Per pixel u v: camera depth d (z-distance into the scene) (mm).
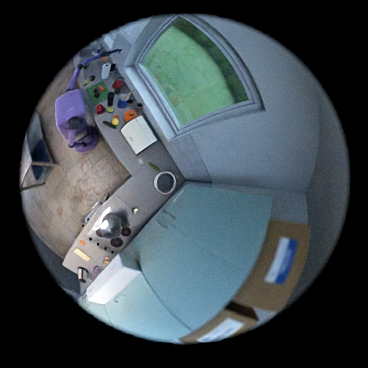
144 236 569
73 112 300
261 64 136
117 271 244
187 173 1409
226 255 281
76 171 984
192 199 663
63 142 684
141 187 1107
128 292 210
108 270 250
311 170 275
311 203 253
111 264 287
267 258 188
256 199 403
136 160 1041
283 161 450
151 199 1207
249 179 785
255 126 462
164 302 165
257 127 457
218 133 691
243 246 274
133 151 1004
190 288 212
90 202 1197
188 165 1253
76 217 938
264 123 405
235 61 255
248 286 141
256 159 615
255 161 632
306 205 319
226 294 143
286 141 359
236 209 431
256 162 631
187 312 110
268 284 100
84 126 570
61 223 630
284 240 189
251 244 261
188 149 1038
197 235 425
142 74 663
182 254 369
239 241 301
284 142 374
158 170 1233
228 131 624
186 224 514
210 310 100
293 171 416
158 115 991
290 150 366
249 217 358
